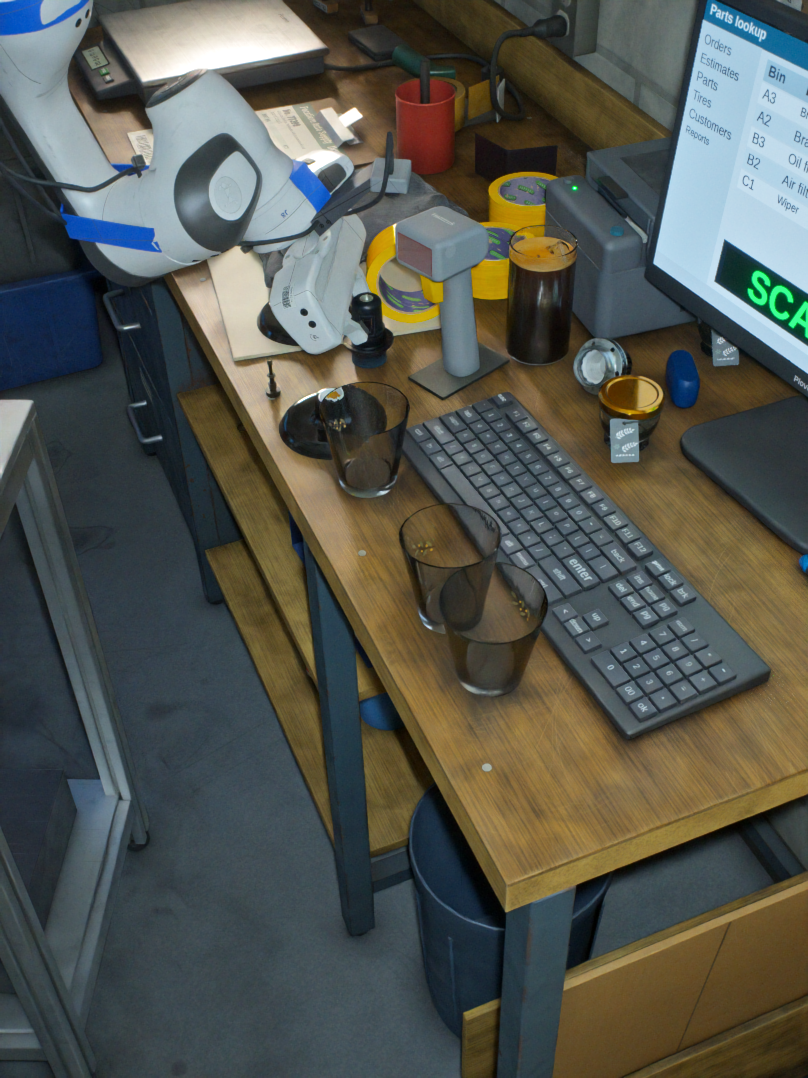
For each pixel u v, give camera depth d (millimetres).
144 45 1963
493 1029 1495
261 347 1413
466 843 1751
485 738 1000
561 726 1007
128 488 2652
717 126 1160
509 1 1931
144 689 2235
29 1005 1528
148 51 1945
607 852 932
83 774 2100
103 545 2521
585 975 1154
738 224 1170
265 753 2122
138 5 2897
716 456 1235
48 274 2776
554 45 1758
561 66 1785
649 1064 1412
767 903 1204
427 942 1644
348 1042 1747
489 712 1019
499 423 1268
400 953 1844
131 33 2002
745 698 1023
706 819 960
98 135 1844
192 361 2024
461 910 1845
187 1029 1767
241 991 1807
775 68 1079
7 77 1083
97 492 2645
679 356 1326
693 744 990
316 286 1266
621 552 1122
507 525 1161
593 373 1336
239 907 1907
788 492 1192
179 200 1121
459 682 1044
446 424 1275
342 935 1868
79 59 1998
